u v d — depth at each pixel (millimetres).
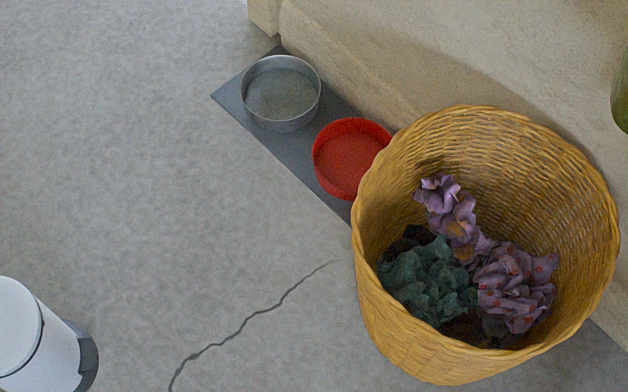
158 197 1489
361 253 995
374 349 1355
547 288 1142
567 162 1089
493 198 1288
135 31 1677
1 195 1490
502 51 1095
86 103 1590
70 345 1247
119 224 1463
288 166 1515
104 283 1408
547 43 1001
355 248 996
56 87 1610
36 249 1438
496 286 1107
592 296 970
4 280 1119
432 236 1324
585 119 1045
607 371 1329
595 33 911
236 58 1640
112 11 1705
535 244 1282
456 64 1216
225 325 1374
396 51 1337
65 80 1618
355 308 1389
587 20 907
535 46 1026
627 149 1011
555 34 975
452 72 1242
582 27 923
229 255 1435
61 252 1435
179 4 1712
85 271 1418
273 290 1405
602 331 1365
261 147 1540
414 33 1251
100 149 1539
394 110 1453
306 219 1469
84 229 1458
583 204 1190
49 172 1514
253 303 1393
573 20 928
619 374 1326
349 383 1326
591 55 945
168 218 1469
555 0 930
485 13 1065
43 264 1424
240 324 1375
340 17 1409
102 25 1687
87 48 1657
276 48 1646
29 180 1506
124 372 1331
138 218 1469
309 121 1561
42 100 1595
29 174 1512
